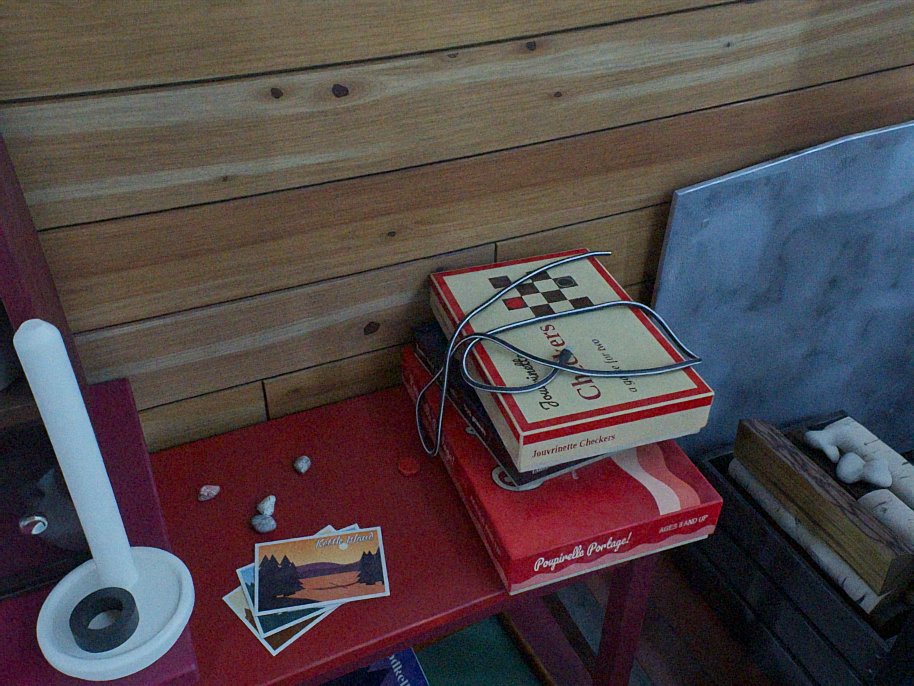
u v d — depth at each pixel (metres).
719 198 1.292
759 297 1.471
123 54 0.881
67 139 0.905
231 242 1.045
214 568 1.018
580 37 1.083
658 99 1.190
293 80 0.963
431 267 1.194
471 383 1.008
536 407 0.974
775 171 1.309
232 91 0.943
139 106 0.914
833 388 1.735
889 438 1.948
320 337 1.185
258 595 0.985
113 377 1.089
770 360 1.593
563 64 1.095
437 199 1.132
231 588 0.996
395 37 0.984
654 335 1.084
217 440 1.184
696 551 1.709
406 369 1.229
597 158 1.205
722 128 1.270
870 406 1.833
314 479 1.128
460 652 1.444
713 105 1.237
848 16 1.247
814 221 1.410
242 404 1.197
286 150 1.006
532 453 0.962
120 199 0.961
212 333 1.110
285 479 1.128
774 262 1.432
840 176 1.374
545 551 0.957
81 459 0.703
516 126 1.118
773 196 1.337
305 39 0.944
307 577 1.004
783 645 1.550
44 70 0.862
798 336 1.584
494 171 1.144
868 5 1.250
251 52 0.929
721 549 1.630
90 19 0.854
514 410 0.969
